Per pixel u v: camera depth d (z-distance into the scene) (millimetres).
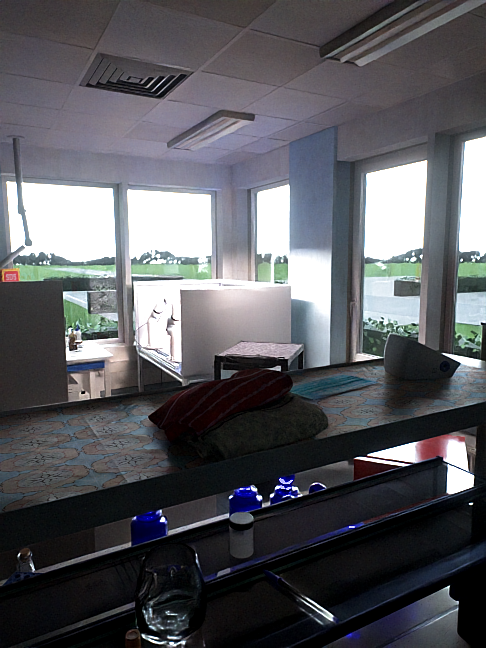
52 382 2827
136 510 494
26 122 3994
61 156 4940
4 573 1741
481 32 2452
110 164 5180
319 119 3933
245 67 2856
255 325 4327
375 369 1002
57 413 730
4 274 4346
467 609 1109
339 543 853
